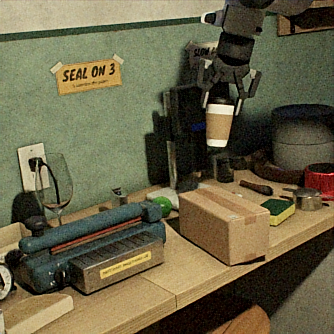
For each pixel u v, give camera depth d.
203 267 1.100
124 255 1.051
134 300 0.993
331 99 2.194
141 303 0.981
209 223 1.128
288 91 1.998
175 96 1.279
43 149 1.364
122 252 1.055
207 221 1.134
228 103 1.150
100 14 1.416
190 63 1.650
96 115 1.462
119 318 0.938
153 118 1.595
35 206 1.388
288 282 1.744
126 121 1.532
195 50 1.655
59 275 1.030
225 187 1.572
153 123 1.599
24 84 1.310
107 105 1.480
